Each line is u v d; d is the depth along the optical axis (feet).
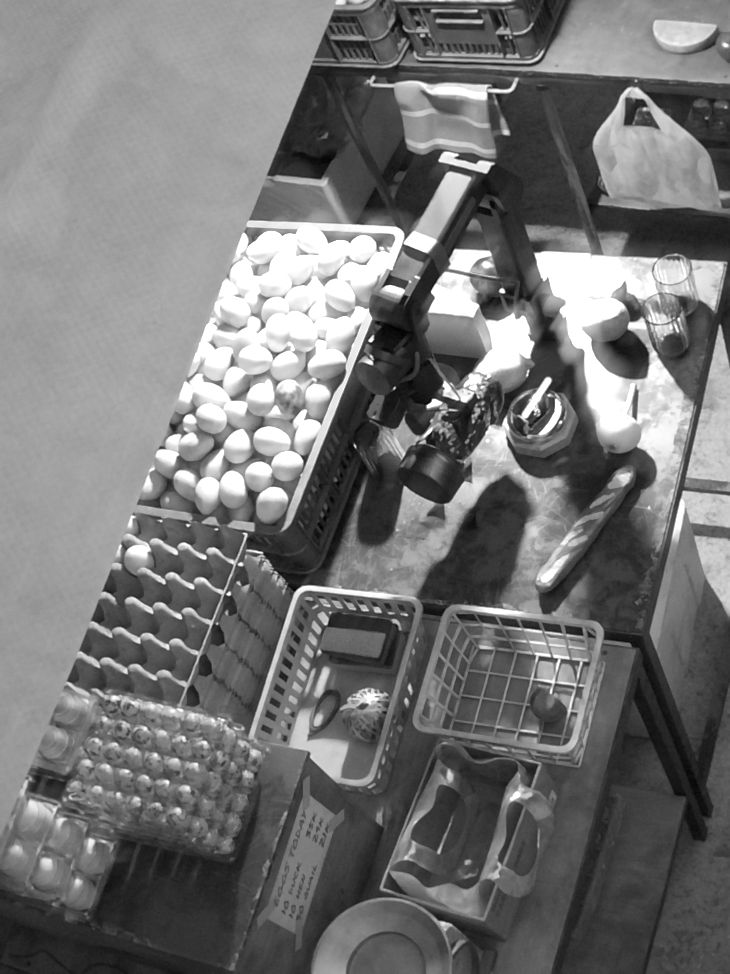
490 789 6.678
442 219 6.704
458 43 9.804
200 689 6.668
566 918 6.253
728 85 9.040
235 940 5.585
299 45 2.173
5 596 1.806
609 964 7.972
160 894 5.798
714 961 8.704
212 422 7.509
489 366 7.687
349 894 6.485
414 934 5.621
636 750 9.629
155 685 6.624
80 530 1.848
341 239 8.276
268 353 7.681
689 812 8.655
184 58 2.145
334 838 6.276
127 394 1.928
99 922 5.818
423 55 10.001
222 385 7.957
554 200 12.427
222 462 7.553
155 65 2.136
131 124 2.092
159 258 2.011
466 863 6.523
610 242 11.979
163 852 5.896
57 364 1.937
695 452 10.673
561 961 6.230
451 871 6.528
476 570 7.333
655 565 7.009
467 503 7.560
